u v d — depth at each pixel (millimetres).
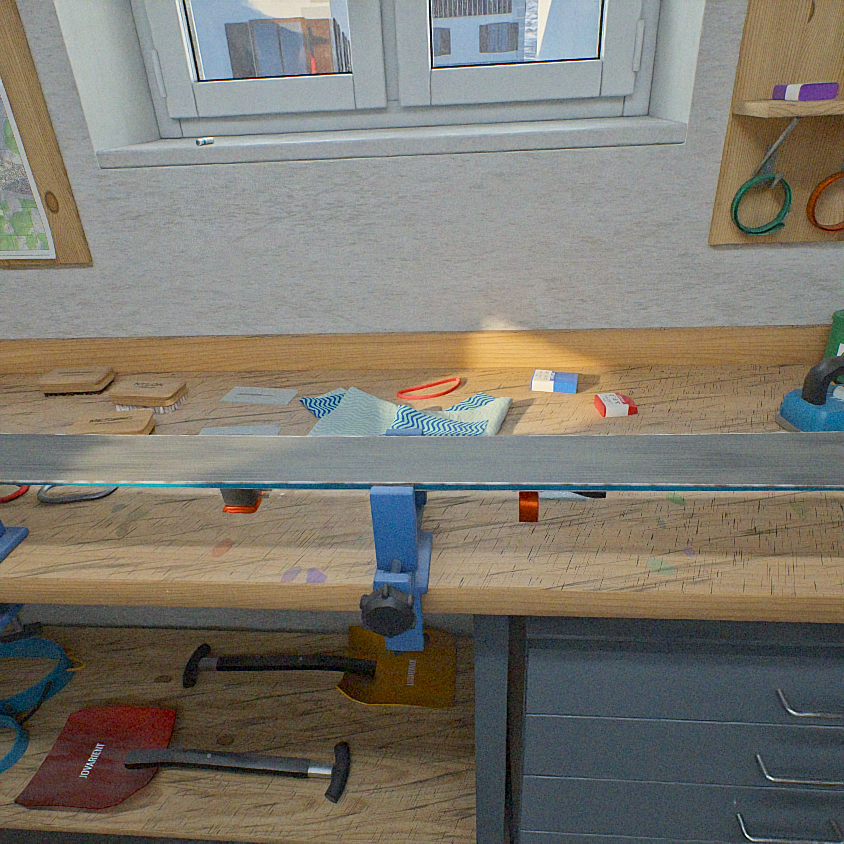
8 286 1227
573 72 1181
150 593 725
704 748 852
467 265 1136
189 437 732
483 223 1099
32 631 830
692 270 1109
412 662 1456
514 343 1173
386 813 1165
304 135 1206
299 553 748
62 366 1274
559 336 1160
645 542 735
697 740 846
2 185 1117
